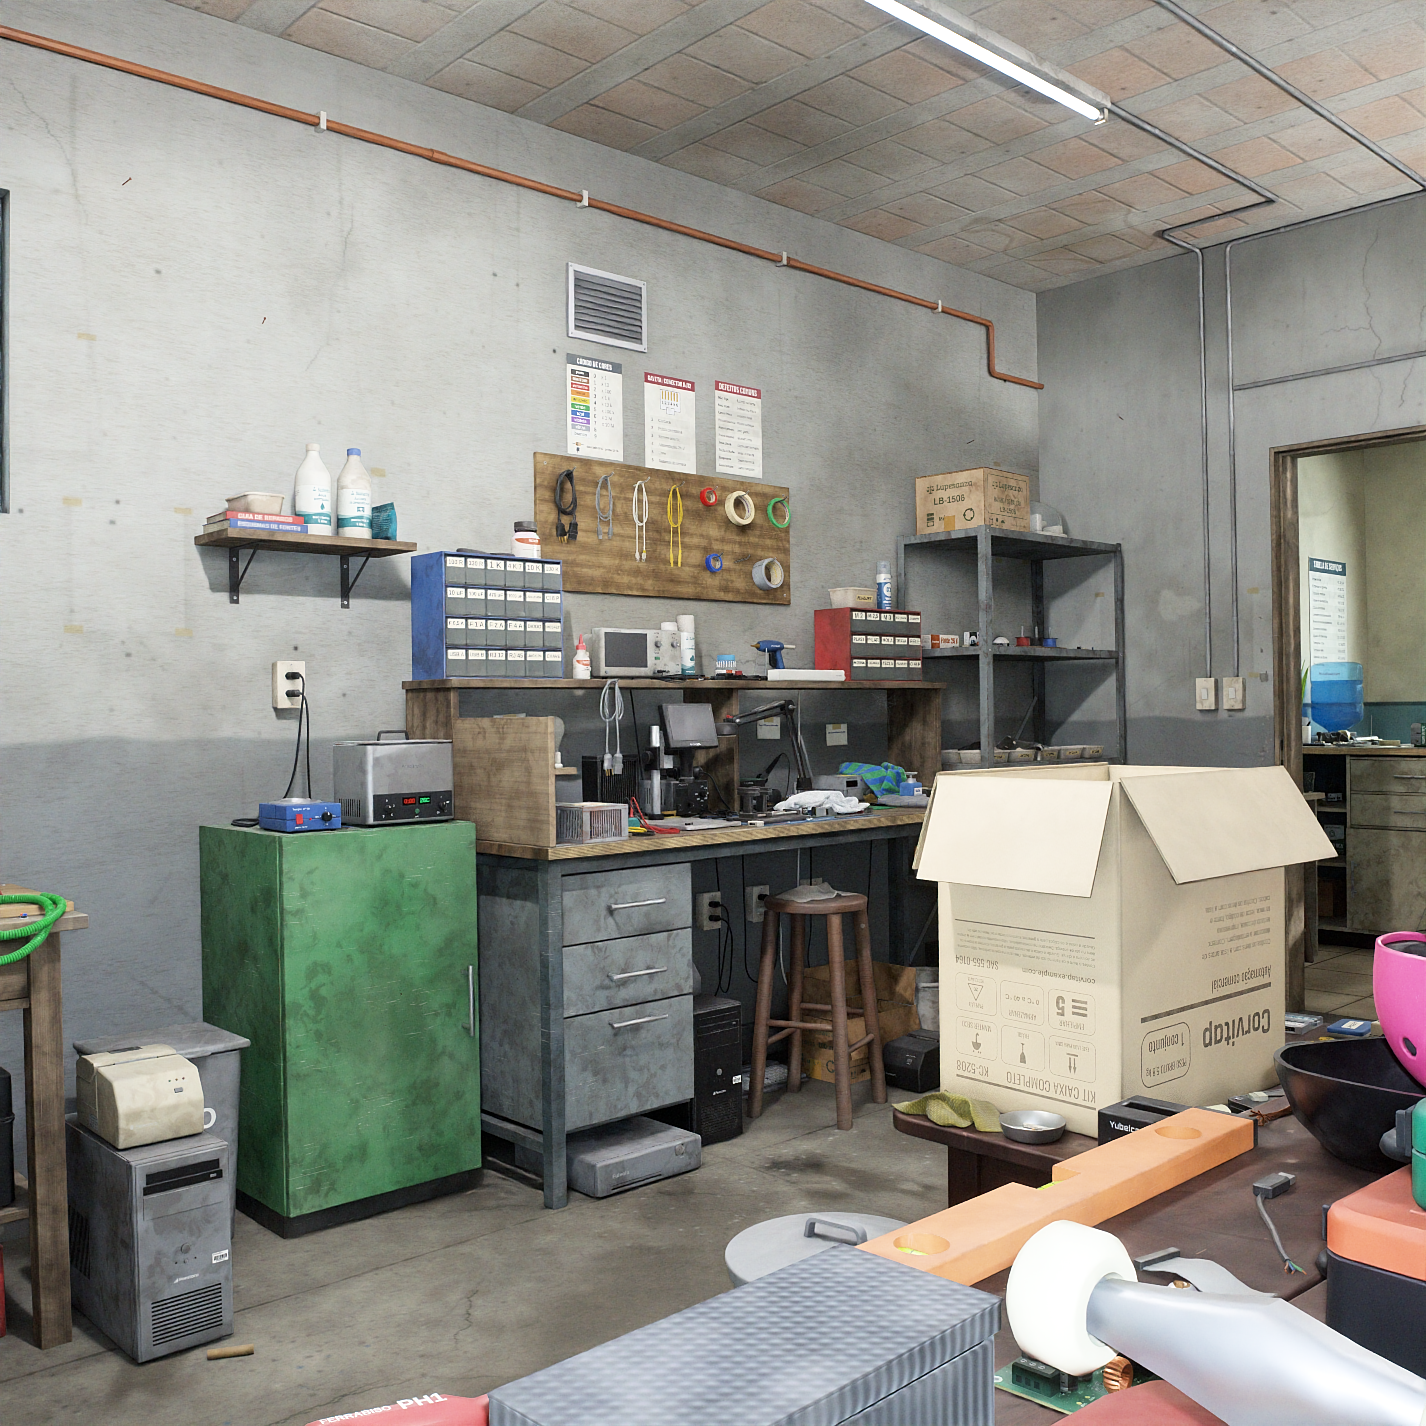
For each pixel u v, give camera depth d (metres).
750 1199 3.226
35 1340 2.487
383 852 3.127
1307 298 4.873
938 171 4.402
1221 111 3.955
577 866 3.234
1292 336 4.917
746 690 4.553
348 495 3.419
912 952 5.105
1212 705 5.126
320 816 3.059
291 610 3.465
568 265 4.051
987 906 2.048
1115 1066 1.878
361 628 3.598
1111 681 5.484
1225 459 5.115
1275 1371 0.447
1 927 2.389
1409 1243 0.659
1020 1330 0.513
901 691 4.895
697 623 4.407
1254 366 5.025
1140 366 5.370
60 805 3.079
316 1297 2.694
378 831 3.119
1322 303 4.834
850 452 4.916
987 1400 0.615
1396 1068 1.097
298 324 3.482
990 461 5.490
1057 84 3.706
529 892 3.303
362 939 3.088
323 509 3.364
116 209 3.170
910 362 5.153
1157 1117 1.751
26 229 3.034
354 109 3.591
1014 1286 0.516
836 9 3.360
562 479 4.028
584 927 3.265
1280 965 2.154
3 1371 2.374
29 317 3.038
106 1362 2.413
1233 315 5.082
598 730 4.130
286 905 2.965
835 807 3.926
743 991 4.531
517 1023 3.347
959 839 2.045
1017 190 4.570
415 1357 2.436
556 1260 2.874
